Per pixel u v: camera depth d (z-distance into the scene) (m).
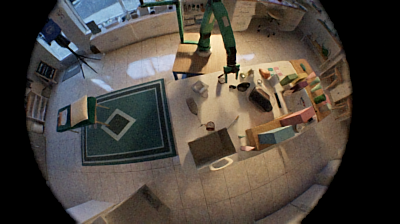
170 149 1.399
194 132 0.744
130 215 0.654
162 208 1.031
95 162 1.346
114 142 1.453
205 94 0.825
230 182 1.213
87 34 1.763
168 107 1.606
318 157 1.144
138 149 1.412
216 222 1.025
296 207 0.770
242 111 0.775
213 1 0.547
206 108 0.798
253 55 1.873
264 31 2.130
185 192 1.202
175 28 2.035
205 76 0.891
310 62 1.801
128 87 1.760
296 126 0.573
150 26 1.859
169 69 1.839
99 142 1.457
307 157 1.186
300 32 2.156
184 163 0.677
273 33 2.051
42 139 1.352
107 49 2.007
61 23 1.229
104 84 1.827
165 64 1.882
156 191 1.215
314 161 1.137
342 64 1.178
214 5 0.555
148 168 1.325
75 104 1.123
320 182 0.893
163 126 1.509
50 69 1.802
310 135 1.298
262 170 1.225
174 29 2.051
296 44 1.994
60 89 1.912
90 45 2.031
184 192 1.203
